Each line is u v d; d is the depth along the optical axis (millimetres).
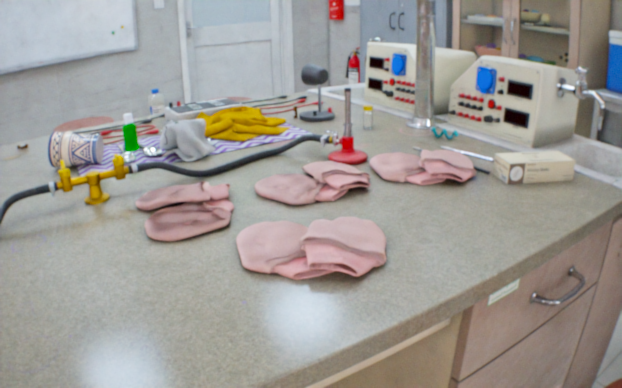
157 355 441
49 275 576
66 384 394
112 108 3787
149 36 3757
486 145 1060
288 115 1370
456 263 587
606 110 2403
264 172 923
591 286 866
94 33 3491
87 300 526
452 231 669
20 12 3107
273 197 786
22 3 3092
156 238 664
